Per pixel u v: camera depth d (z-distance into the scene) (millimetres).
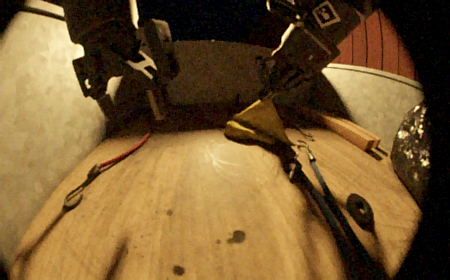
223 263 71
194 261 74
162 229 97
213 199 127
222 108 514
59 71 115
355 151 187
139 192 135
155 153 211
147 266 67
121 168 175
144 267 66
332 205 91
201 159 192
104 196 125
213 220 105
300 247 69
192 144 235
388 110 145
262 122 246
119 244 79
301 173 141
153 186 144
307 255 61
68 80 143
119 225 96
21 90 52
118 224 96
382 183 84
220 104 601
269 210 108
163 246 83
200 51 483
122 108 381
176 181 152
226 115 412
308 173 147
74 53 136
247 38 1725
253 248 79
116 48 81
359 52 267
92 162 189
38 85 80
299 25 73
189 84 561
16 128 55
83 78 109
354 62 341
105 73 101
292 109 559
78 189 124
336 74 382
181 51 475
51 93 111
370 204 70
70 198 113
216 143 236
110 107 154
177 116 419
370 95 222
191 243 87
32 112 80
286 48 111
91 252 66
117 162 189
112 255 69
